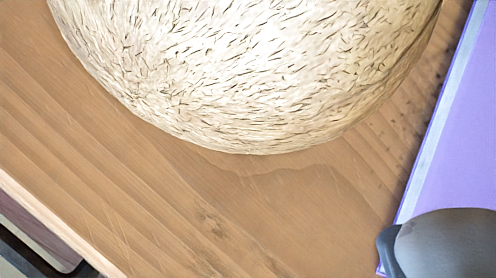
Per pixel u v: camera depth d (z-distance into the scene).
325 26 0.206
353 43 0.211
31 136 0.286
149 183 0.302
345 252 0.331
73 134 0.292
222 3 0.202
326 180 0.328
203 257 0.310
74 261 0.851
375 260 0.336
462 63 0.342
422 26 0.228
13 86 0.284
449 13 0.347
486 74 0.341
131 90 0.234
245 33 0.205
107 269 0.299
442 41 0.346
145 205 0.301
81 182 0.293
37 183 0.287
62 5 0.232
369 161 0.335
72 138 0.292
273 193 0.320
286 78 0.212
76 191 0.292
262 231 0.318
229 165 0.313
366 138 0.334
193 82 0.217
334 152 0.329
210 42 0.208
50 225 0.295
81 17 0.226
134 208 0.300
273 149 0.241
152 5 0.208
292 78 0.212
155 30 0.211
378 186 0.336
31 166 0.287
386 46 0.218
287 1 0.202
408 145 0.341
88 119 0.293
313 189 0.326
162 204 0.304
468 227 0.088
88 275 0.387
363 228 0.334
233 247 0.314
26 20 0.285
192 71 0.214
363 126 0.333
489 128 0.342
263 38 0.205
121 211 0.298
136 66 0.222
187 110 0.228
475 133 0.339
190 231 0.308
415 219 0.092
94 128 0.294
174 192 0.305
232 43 0.207
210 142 0.241
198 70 0.214
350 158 0.331
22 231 1.115
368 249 0.335
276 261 0.320
